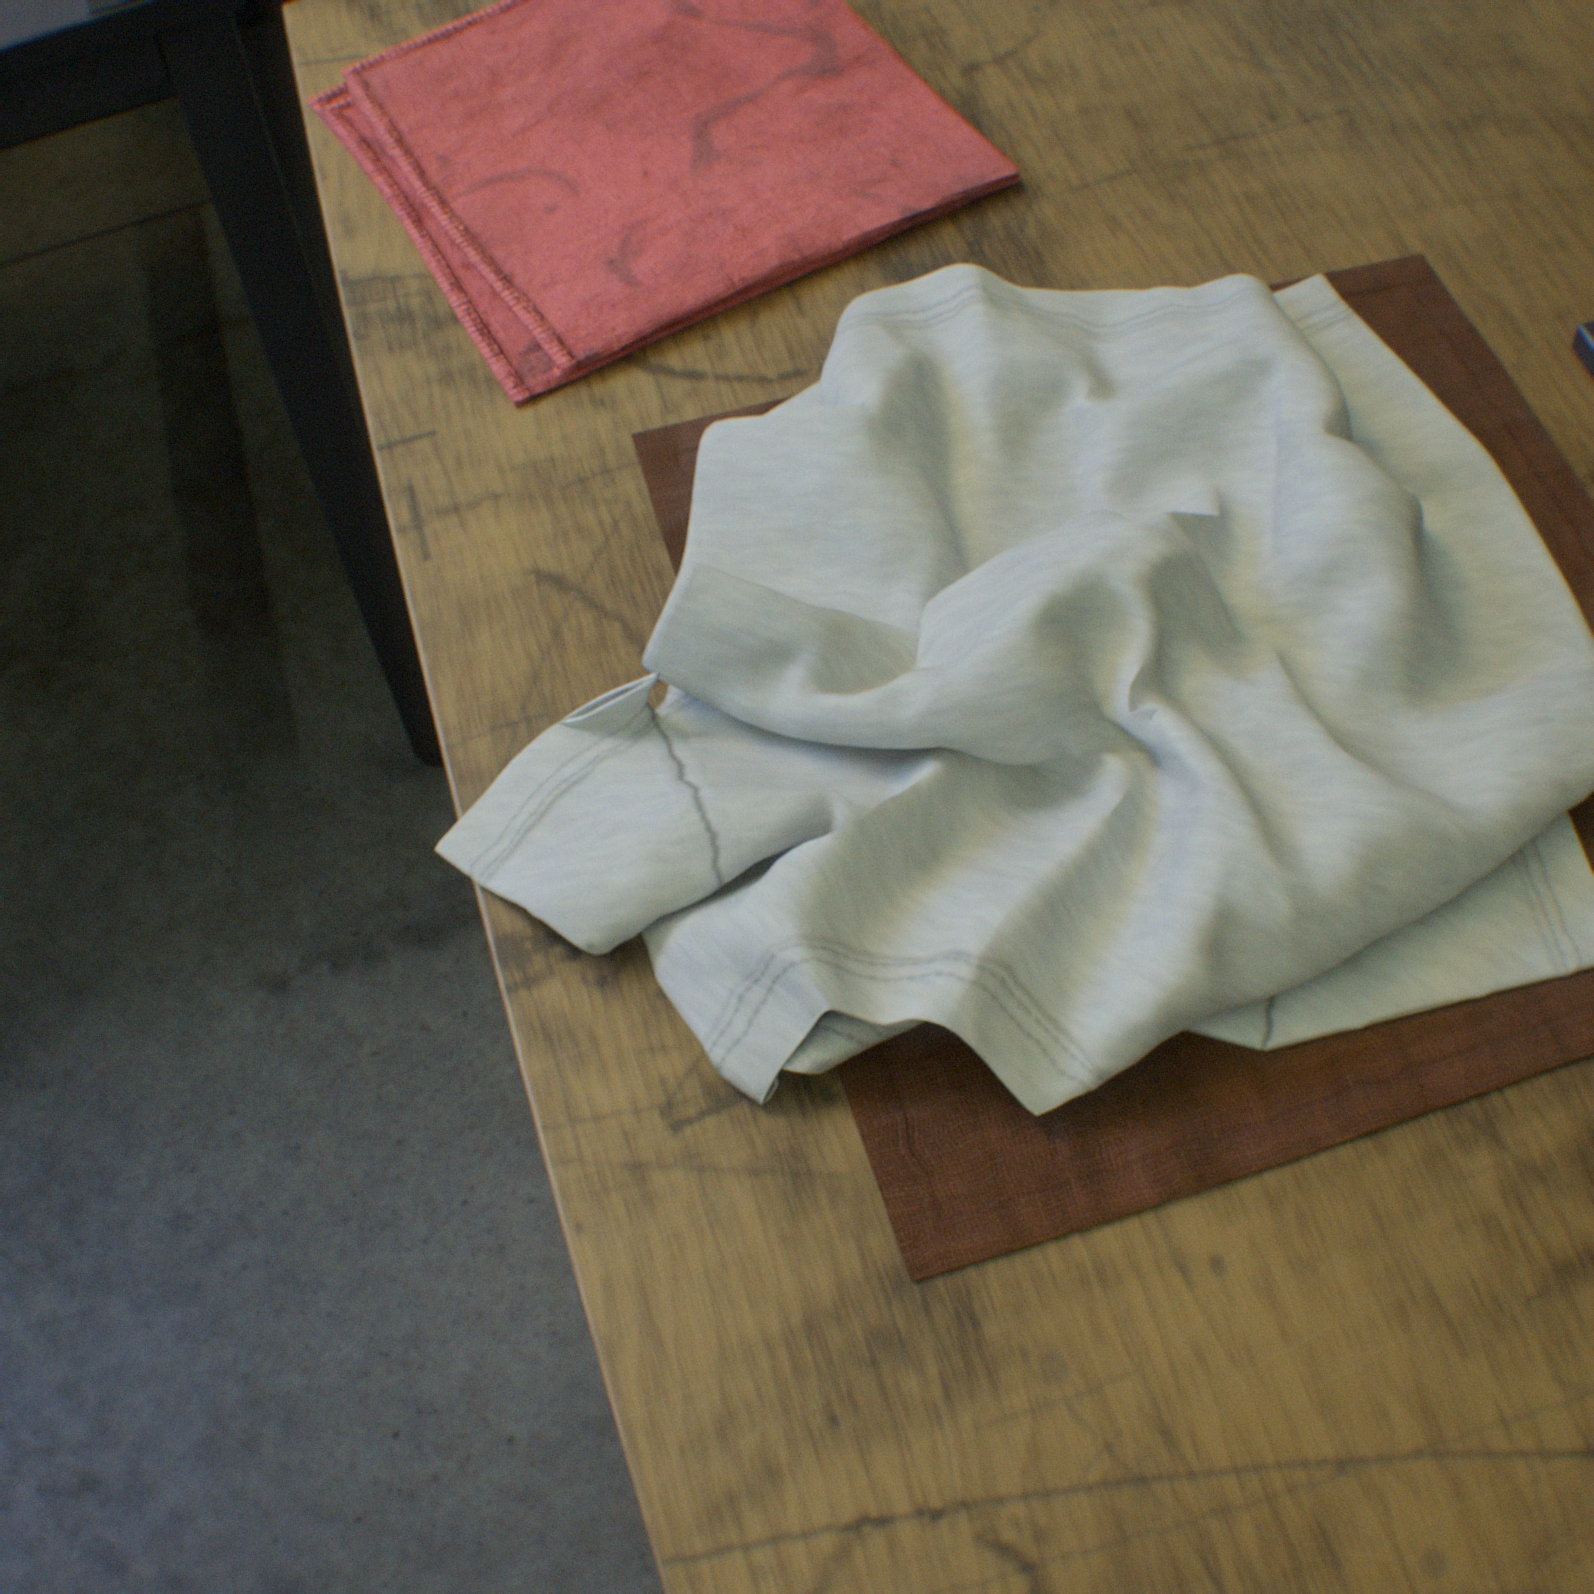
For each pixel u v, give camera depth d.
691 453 0.595
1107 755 0.511
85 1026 1.499
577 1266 0.471
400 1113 1.456
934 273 0.610
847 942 0.485
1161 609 0.520
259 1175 1.433
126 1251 1.404
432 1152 1.440
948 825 0.515
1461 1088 0.483
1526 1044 0.488
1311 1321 0.457
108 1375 1.356
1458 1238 0.465
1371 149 0.660
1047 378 0.584
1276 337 0.568
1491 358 0.606
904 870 0.501
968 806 0.520
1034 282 0.629
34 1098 1.469
